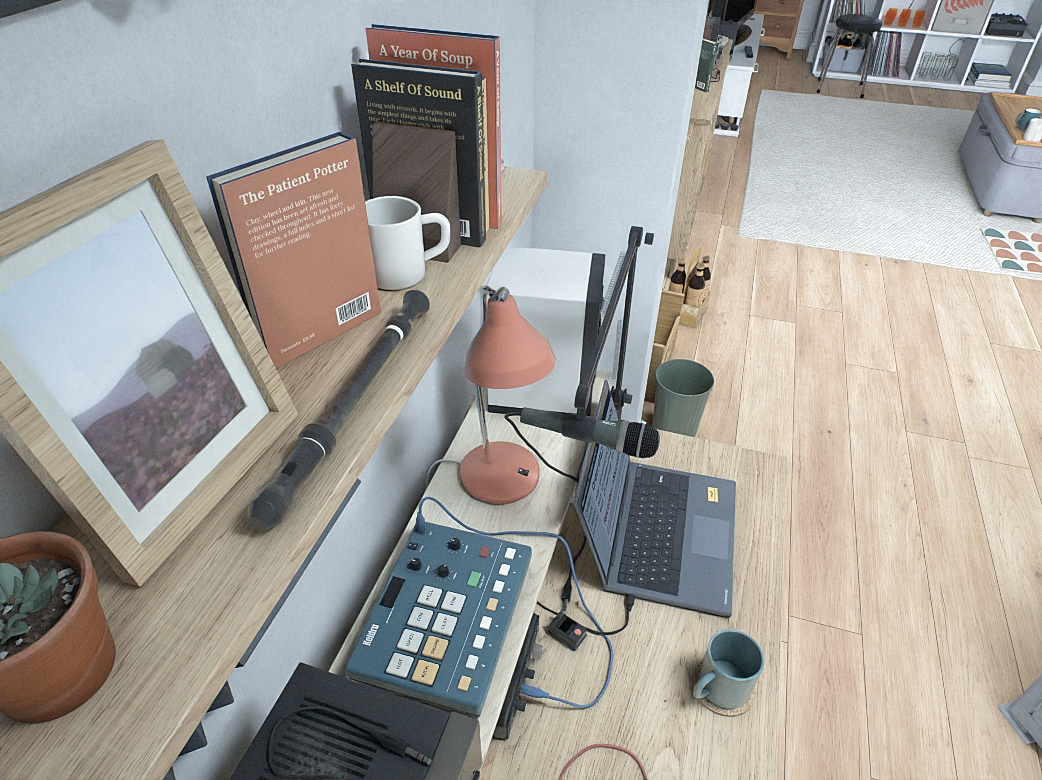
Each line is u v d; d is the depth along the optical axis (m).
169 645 0.493
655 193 1.712
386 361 0.733
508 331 0.949
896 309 3.210
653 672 1.128
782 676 1.895
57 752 0.439
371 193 0.909
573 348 1.240
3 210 0.482
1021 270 3.444
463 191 0.867
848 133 4.779
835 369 2.881
